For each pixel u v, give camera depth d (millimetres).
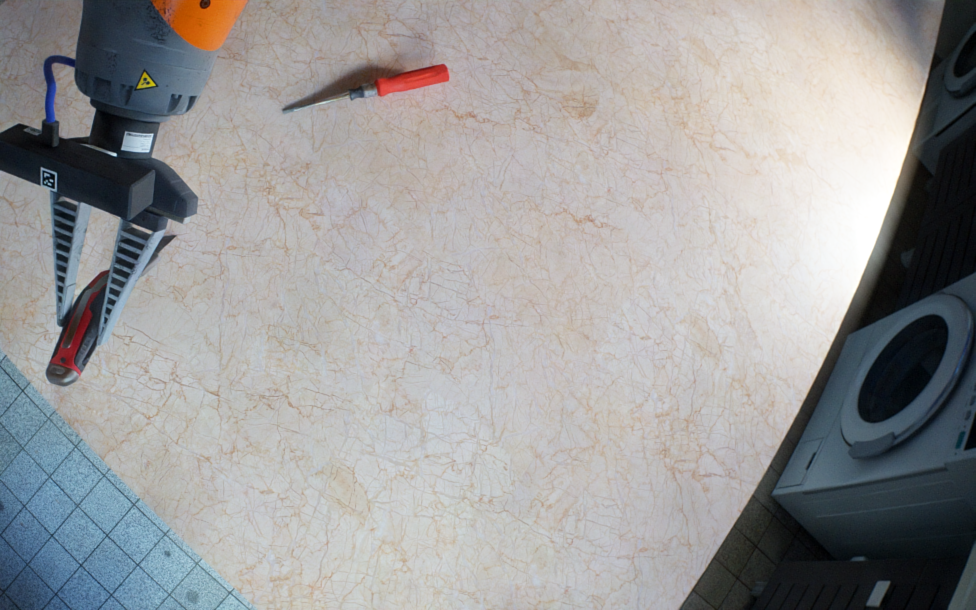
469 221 906
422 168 924
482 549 799
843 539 1540
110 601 1620
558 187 924
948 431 1076
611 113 960
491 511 811
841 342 1845
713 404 850
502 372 855
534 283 886
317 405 840
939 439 1094
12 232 888
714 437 838
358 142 932
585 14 1009
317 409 838
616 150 943
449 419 839
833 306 893
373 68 965
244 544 795
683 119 964
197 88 498
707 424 843
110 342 853
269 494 811
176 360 849
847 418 1462
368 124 940
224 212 901
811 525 1630
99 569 1640
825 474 1486
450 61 972
